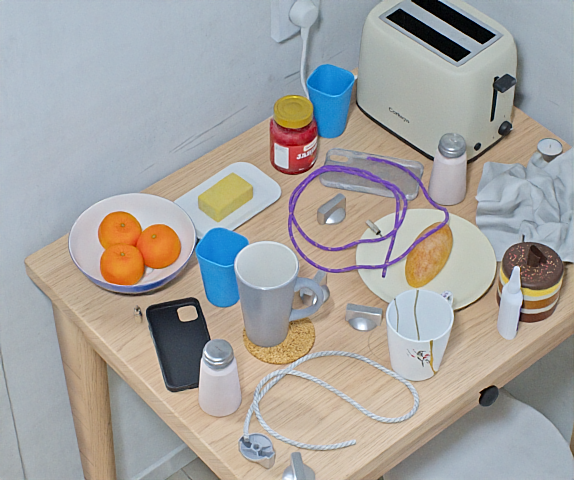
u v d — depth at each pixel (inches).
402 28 90.94
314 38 95.67
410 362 80.69
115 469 102.27
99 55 83.61
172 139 91.93
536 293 83.17
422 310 82.27
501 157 93.87
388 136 95.11
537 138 95.02
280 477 78.02
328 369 82.73
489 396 85.14
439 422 85.68
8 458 98.34
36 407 98.08
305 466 78.09
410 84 90.95
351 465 78.53
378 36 91.18
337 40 97.40
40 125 83.62
